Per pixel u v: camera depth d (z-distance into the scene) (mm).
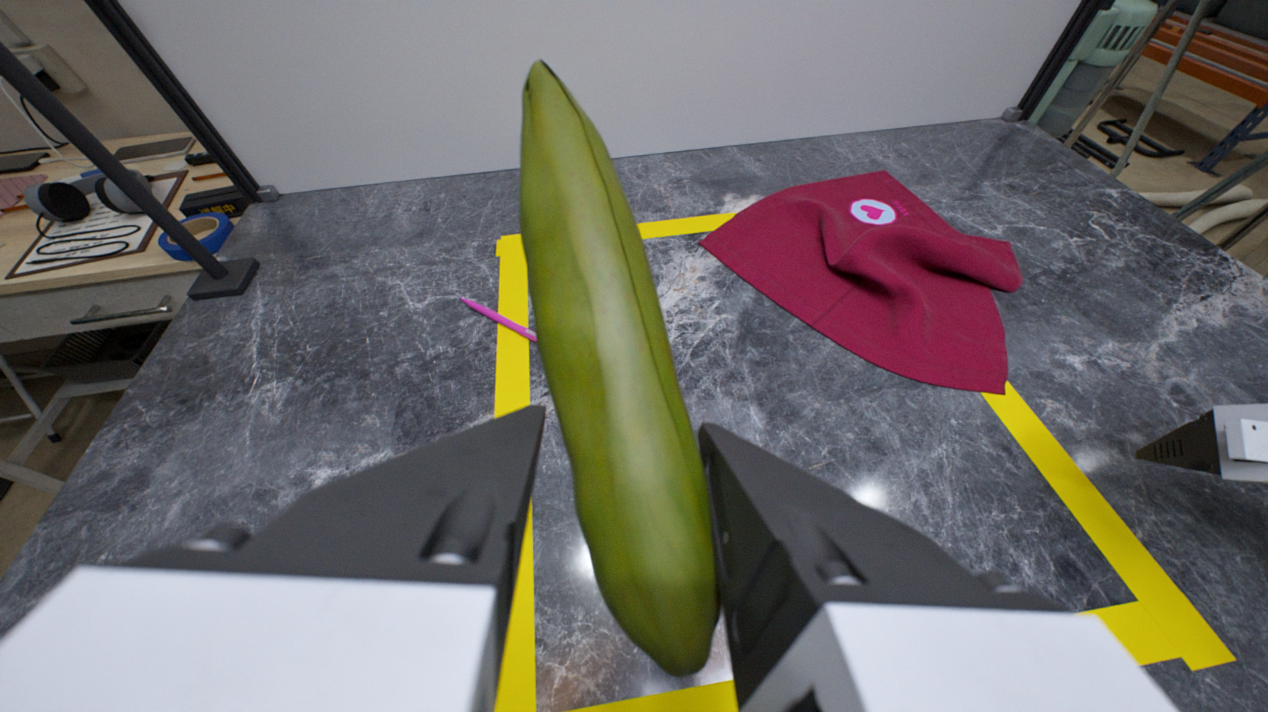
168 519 381
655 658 99
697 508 102
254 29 533
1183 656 303
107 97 1050
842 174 681
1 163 1014
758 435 414
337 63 572
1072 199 626
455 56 586
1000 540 352
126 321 884
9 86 1003
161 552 51
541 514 375
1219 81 2083
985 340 473
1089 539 351
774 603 72
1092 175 662
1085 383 439
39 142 1095
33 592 348
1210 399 424
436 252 592
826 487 94
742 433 416
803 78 676
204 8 511
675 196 657
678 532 97
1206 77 2124
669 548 96
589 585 341
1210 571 334
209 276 557
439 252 592
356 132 638
